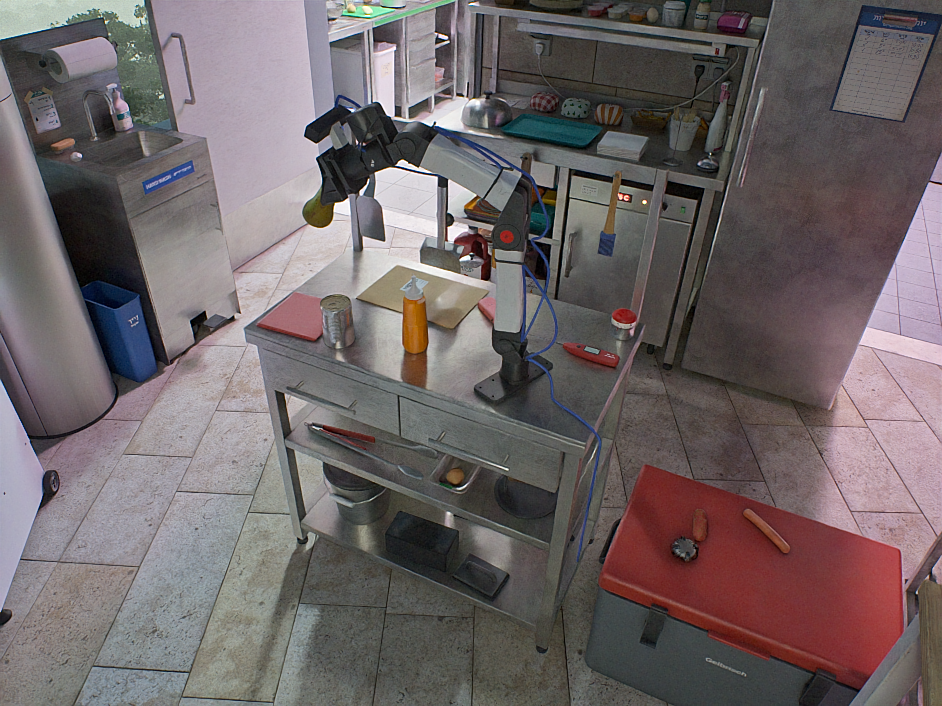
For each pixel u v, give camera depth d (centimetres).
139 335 277.3
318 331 169.6
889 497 244.2
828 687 147.6
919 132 211.6
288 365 171.1
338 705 180.4
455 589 196.5
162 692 181.5
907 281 372.9
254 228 367.9
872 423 276.7
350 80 514.4
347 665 189.5
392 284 189.0
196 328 311.5
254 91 338.9
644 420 275.3
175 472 246.3
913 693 170.2
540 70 315.2
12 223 214.5
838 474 253.1
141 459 251.1
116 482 241.6
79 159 253.2
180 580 210.0
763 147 234.9
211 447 257.1
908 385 297.7
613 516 235.0
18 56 240.5
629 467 254.0
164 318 282.7
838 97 216.2
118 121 277.5
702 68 283.2
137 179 251.1
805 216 240.7
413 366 160.0
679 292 295.2
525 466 152.3
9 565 202.9
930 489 247.6
